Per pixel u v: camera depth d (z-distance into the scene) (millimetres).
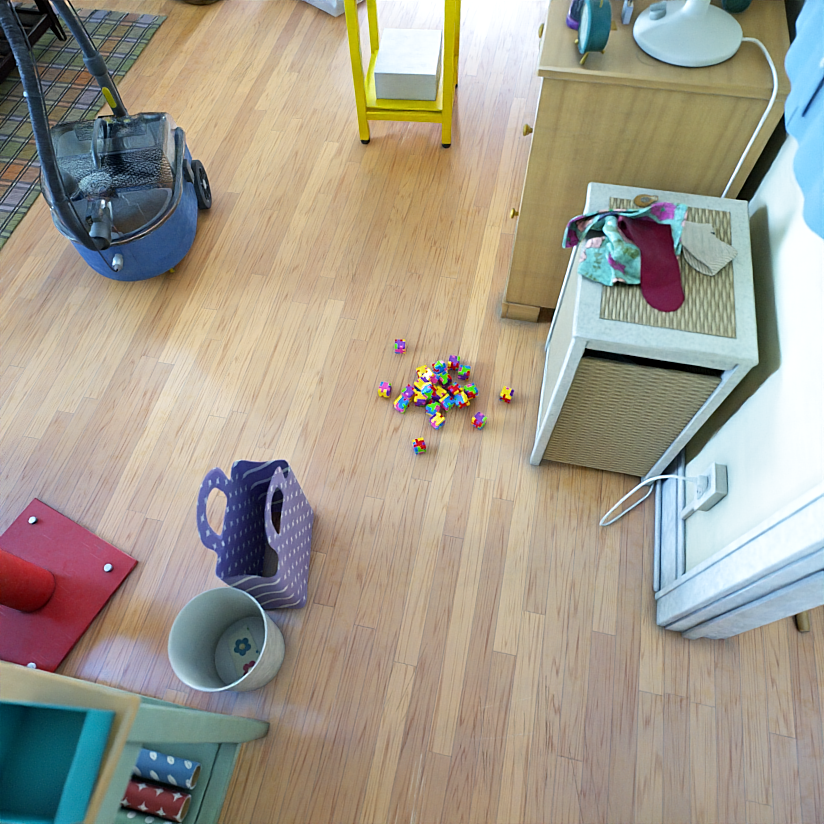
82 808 661
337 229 2128
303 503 1493
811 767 1316
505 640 1459
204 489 1192
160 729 832
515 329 1899
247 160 2316
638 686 1402
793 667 1412
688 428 1343
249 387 1824
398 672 1431
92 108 2485
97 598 1522
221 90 2531
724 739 1346
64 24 2790
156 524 1625
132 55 2658
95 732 677
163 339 1920
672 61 1183
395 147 2328
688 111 1230
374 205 2180
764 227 1282
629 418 1374
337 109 2449
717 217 1261
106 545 1587
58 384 1849
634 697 1391
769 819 1273
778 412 1077
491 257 2045
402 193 2206
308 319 1941
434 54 2188
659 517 1576
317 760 1349
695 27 1177
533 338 1881
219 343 1906
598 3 1128
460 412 1762
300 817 1299
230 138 2381
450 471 1674
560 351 1452
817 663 1415
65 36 2716
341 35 2698
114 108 1954
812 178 818
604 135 1314
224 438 1744
